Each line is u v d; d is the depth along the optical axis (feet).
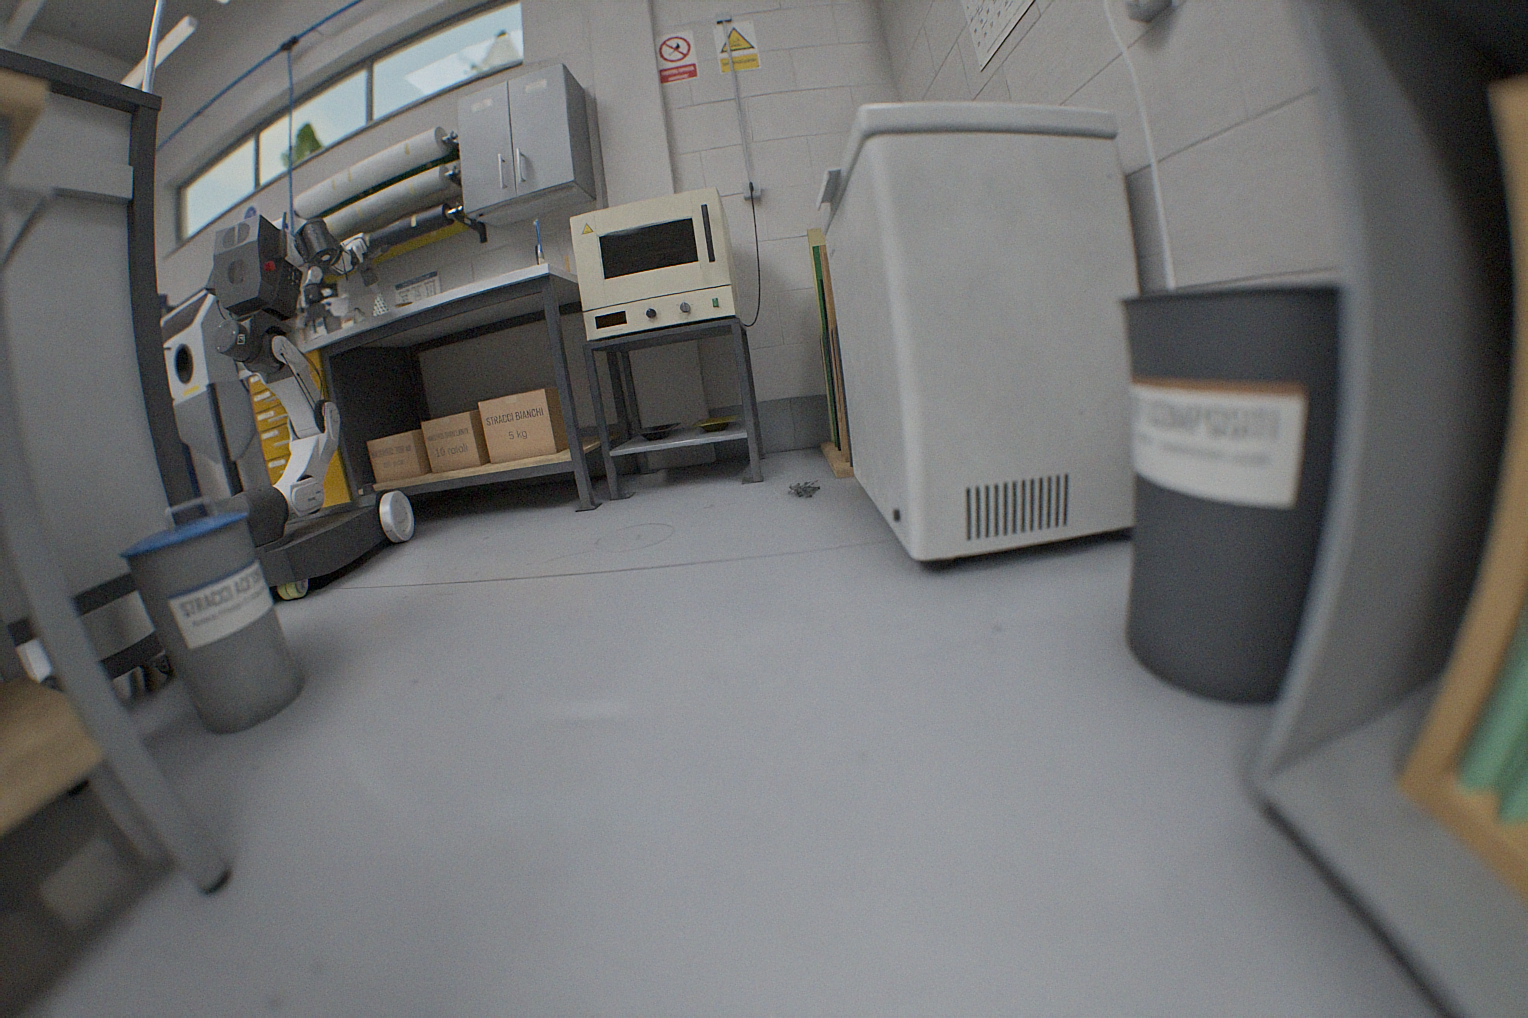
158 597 1.542
